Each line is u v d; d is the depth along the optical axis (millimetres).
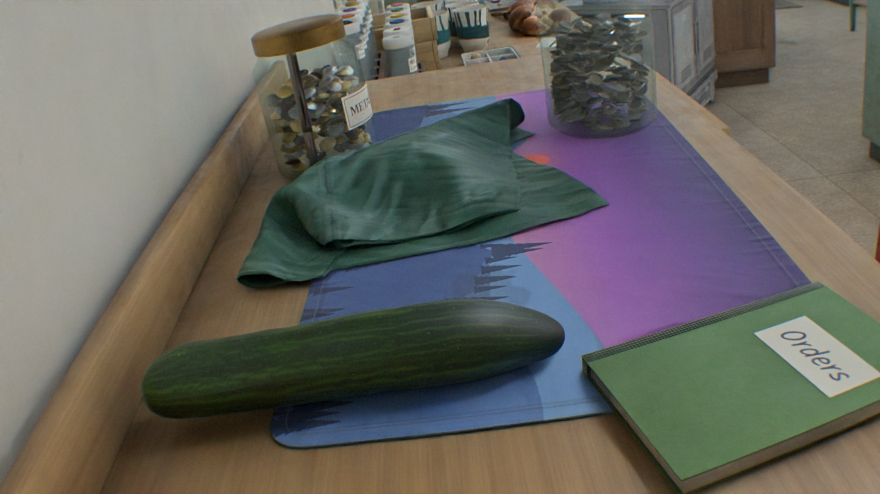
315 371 333
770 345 327
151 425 361
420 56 1448
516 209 494
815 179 2727
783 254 414
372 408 347
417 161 558
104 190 424
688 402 303
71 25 400
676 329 350
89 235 397
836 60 4153
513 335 338
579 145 616
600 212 498
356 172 565
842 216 2436
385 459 318
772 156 2978
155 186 506
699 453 276
